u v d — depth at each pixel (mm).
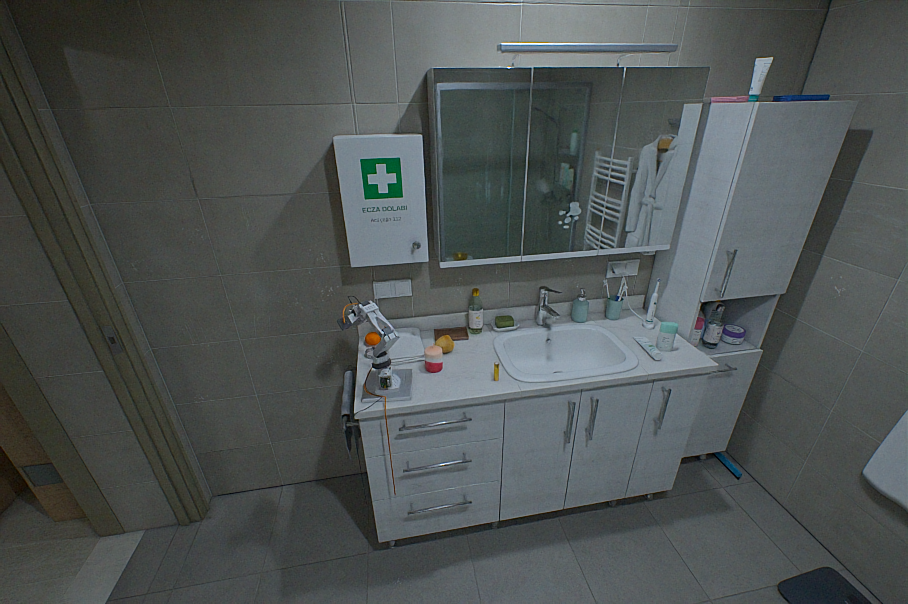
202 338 1681
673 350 1651
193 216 1472
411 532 1692
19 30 1174
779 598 1586
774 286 1669
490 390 1439
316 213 1545
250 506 2000
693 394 1633
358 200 1415
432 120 1372
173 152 1374
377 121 1445
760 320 1806
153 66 1264
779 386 1903
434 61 1395
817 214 1664
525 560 1737
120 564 1753
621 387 1543
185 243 1507
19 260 1311
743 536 1816
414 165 1398
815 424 1753
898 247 1410
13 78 1137
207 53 1274
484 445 1547
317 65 1340
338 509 1976
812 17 1557
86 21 1191
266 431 1943
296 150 1439
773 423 1953
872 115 1448
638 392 1571
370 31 1325
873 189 1466
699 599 1588
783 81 1646
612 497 1836
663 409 1581
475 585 1650
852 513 1639
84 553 1800
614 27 1449
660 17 1462
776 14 1529
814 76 1626
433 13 1335
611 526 1870
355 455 2108
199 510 1909
